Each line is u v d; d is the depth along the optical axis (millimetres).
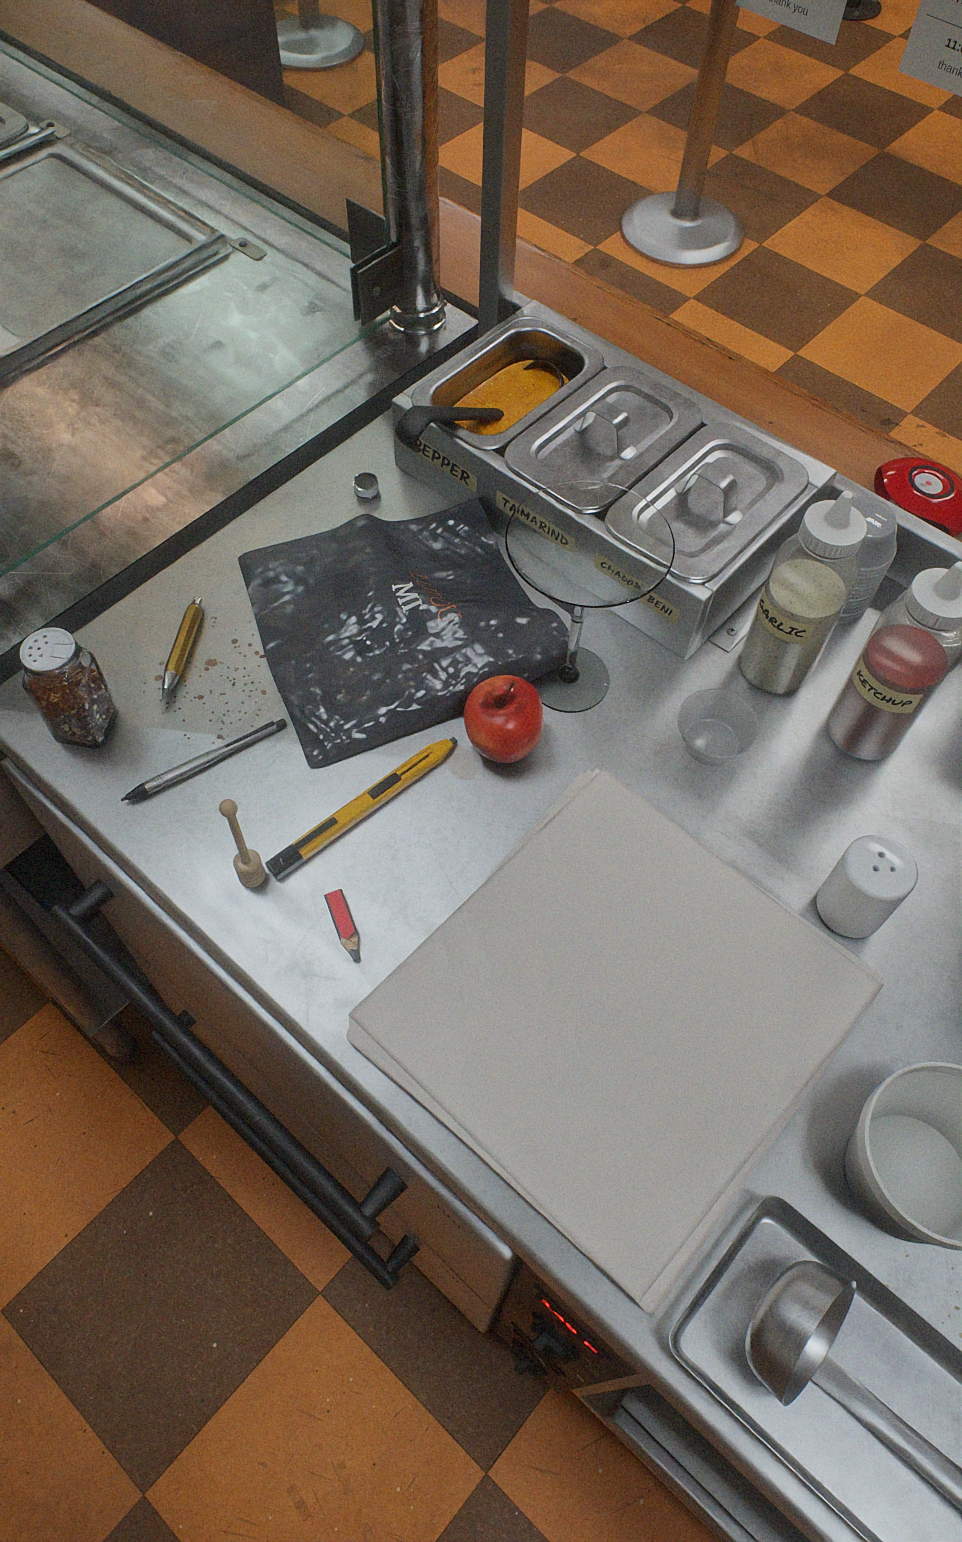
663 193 2814
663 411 957
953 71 636
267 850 805
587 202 2839
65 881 1561
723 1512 989
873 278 2685
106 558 956
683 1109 695
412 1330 1434
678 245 2691
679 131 3033
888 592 951
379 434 1047
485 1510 1331
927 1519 593
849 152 2990
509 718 805
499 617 877
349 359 1106
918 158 2981
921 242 2771
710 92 2459
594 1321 649
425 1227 928
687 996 736
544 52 3257
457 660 862
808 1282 591
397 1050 712
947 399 2449
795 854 811
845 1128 705
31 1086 1594
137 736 856
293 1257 1478
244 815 820
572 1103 696
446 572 947
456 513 965
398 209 1019
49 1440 1361
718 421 951
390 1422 1378
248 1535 1313
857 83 3192
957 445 2368
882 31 3365
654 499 894
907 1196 681
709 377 1145
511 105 886
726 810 831
